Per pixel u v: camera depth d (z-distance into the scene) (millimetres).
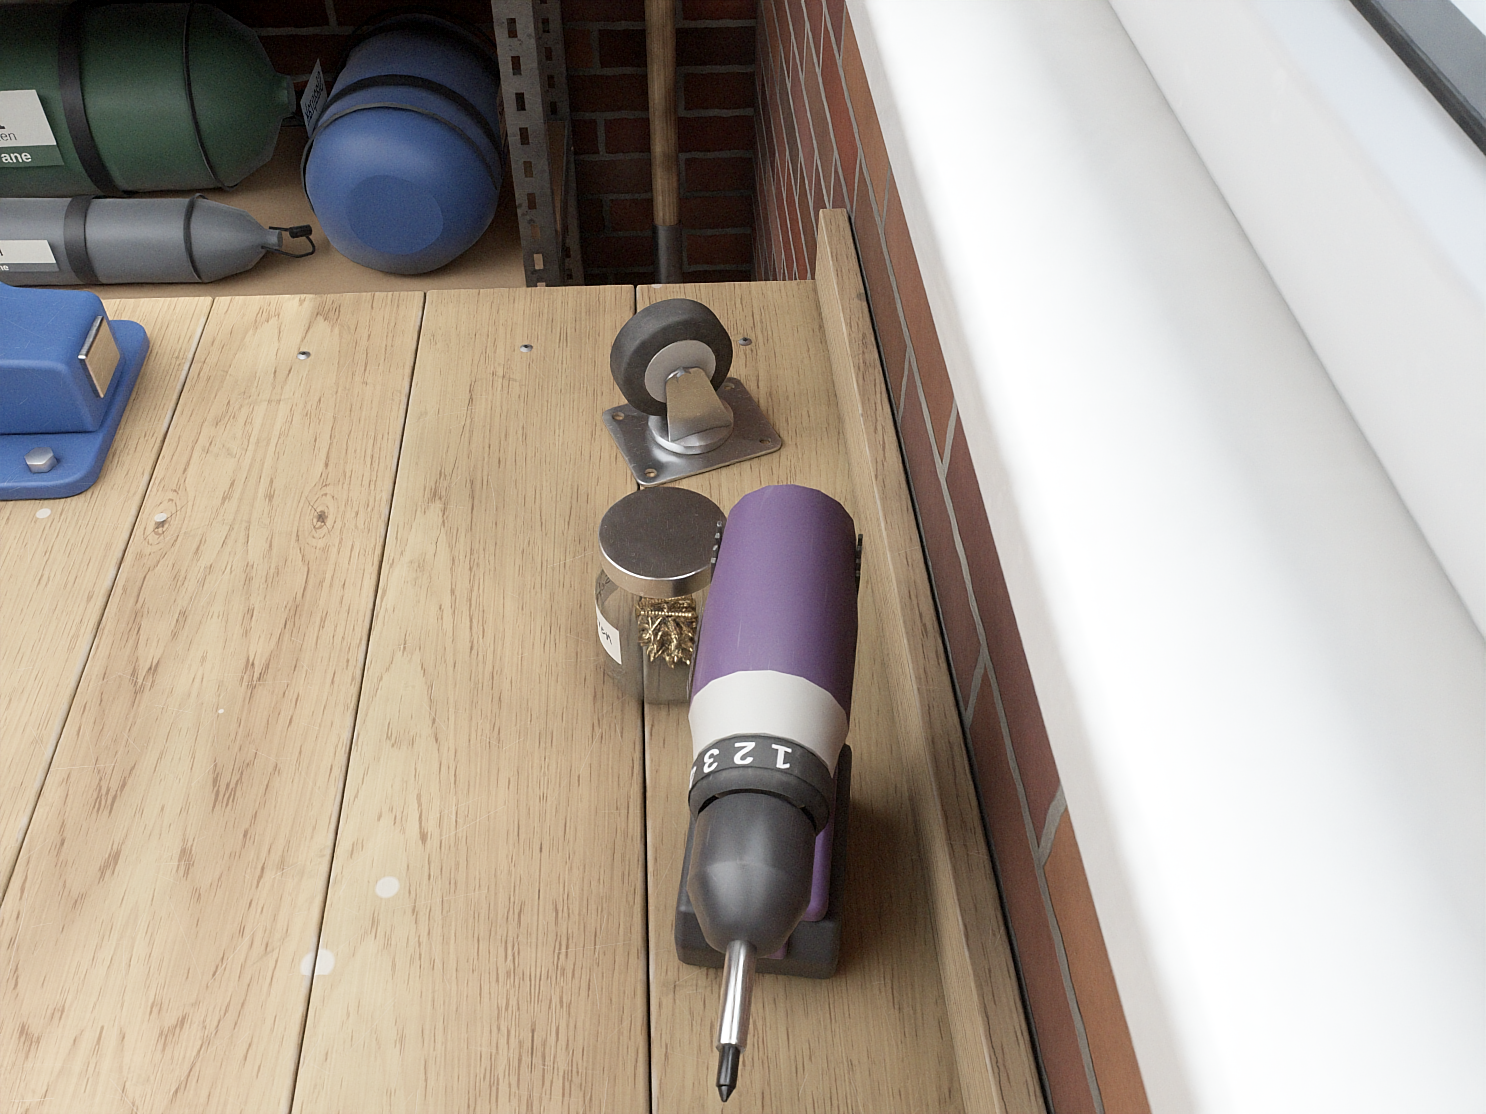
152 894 639
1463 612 279
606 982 610
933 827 616
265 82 1581
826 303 934
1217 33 385
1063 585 284
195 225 1465
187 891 641
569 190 1880
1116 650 271
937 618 698
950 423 648
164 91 1507
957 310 358
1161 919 230
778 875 430
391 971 613
